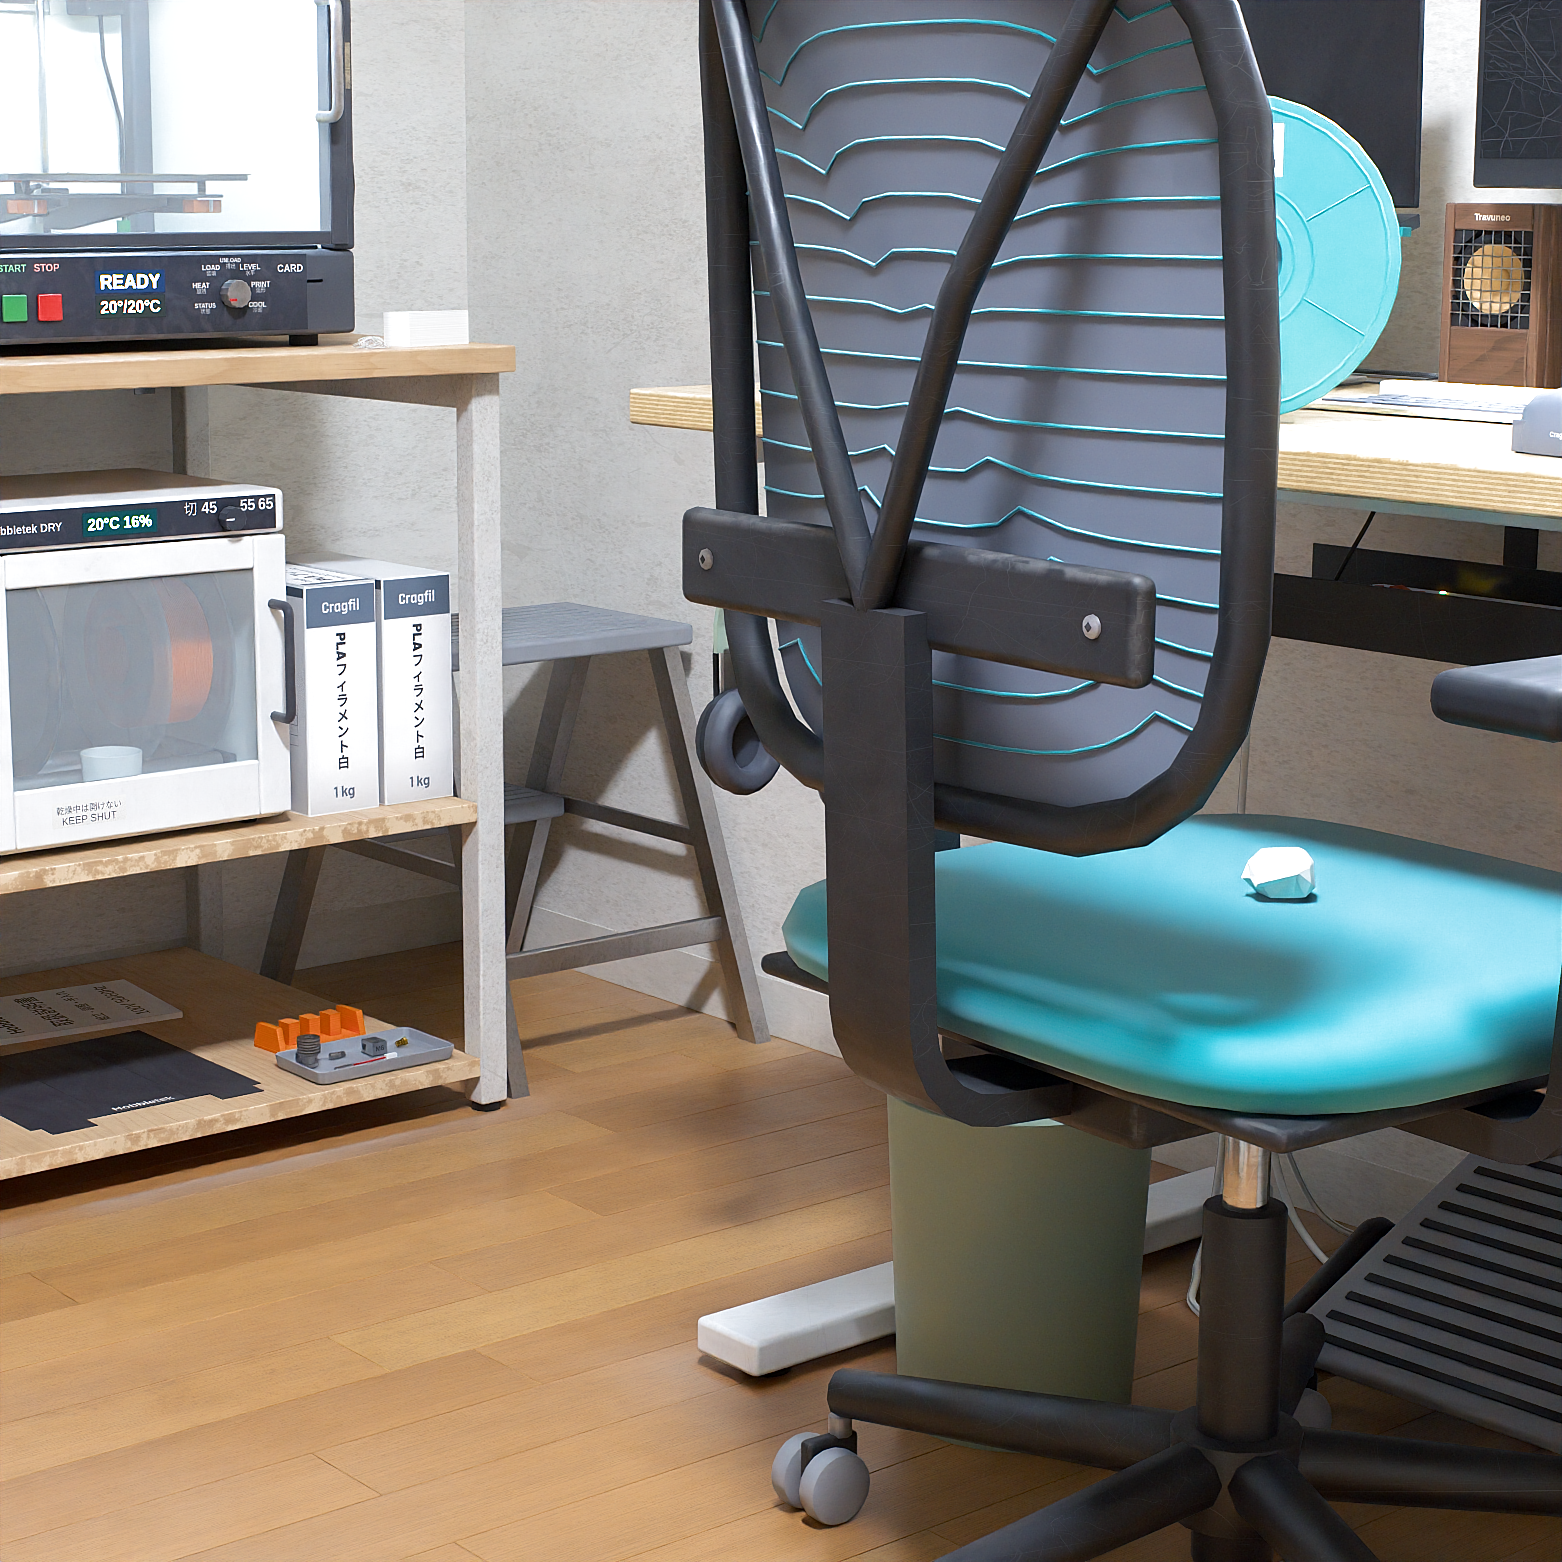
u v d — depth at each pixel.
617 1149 2.793
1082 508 1.519
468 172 3.407
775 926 3.147
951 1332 2.122
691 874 3.245
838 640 1.598
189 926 3.292
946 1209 2.103
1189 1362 2.293
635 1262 2.500
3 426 3.097
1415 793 2.494
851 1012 1.636
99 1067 2.842
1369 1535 1.998
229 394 3.259
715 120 1.716
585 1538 1.988
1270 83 2.295
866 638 1.579
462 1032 3.174
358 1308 2.393
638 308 3.202
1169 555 1.490
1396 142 2.244
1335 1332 2.201
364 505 3.389
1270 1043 1.523
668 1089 2.979
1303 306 1.883
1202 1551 1.846
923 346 1.582
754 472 1.767
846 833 1.617
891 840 1.586
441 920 3.537
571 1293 2.429
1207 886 1.801
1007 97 1.493
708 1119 2.884
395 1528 2.001
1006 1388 2.115
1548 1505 1.839
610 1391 2.232
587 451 3.298
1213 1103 1.535
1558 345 2.158
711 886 3.155
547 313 3.325
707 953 3.240
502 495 3.429
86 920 3.241
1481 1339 2.146
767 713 1.743
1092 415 1.503
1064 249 1.492
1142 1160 2.127
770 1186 2.692
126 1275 2.461
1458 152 2.387
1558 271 2.145
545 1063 3.064
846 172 1.608
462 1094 2.958
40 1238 2.545
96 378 2.498
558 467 3.342
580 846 3.393
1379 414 1.985
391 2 3.316
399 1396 2.220
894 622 1.558
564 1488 2.065
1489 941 1.673
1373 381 2.302
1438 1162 2.520
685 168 3.116
